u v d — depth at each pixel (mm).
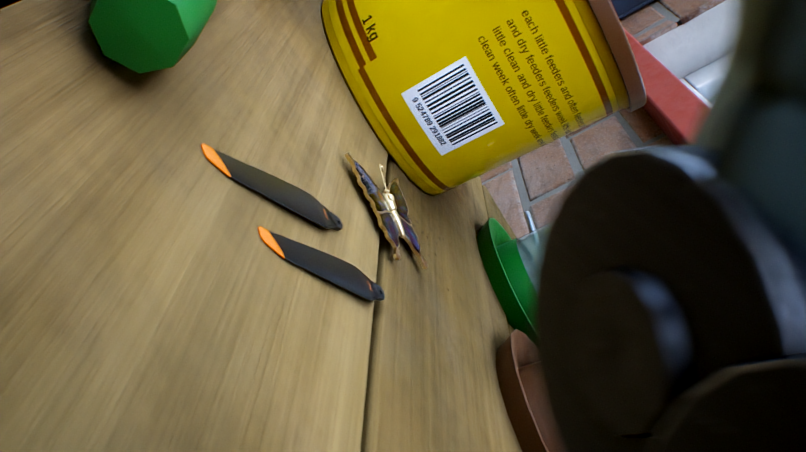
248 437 147
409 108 349
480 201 558
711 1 1019
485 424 298
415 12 339
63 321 117
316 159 264
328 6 374
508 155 383
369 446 197
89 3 171
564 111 356
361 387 207
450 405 269
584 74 337
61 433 106
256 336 168
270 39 281
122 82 168
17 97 132
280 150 236
